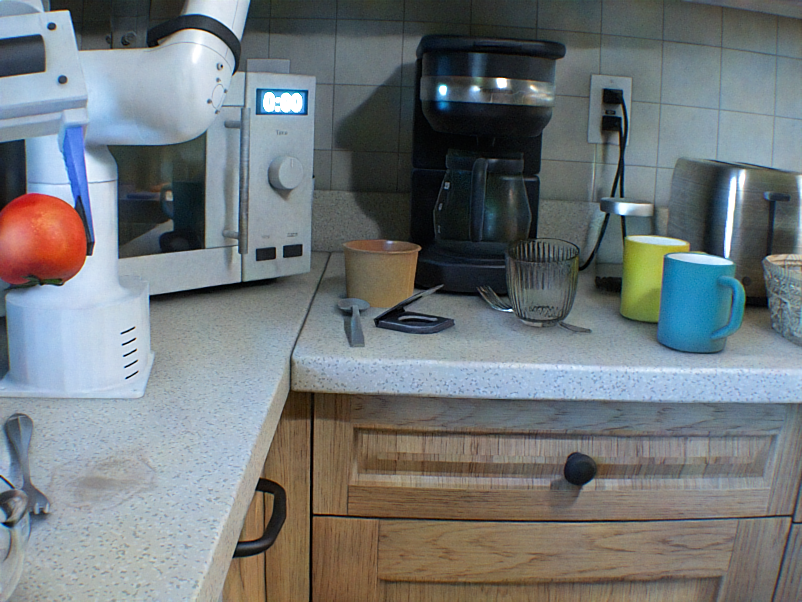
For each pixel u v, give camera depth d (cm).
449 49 107.3
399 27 137.6
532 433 89.6
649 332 98.6
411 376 84.9
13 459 56.2
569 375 84.7
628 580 93.7
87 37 138.1
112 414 66.2
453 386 85.0
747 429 89.0
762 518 91.3
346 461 90.0
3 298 87.9
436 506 91.0
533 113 110.1
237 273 109.6
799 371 84.6
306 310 103.5
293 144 112.1
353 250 105.0
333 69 139.2
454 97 109.3
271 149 109.8
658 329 93.6
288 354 85.1
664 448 90.0
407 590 94.0
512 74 107.5
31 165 67.9
